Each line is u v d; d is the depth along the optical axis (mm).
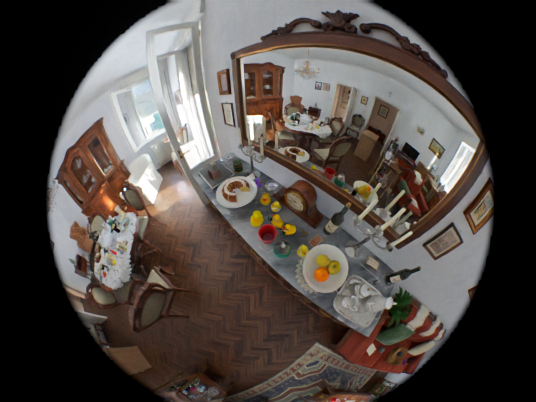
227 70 593
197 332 850
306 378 435
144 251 1416
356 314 444
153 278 831
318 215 825
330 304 519
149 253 1330
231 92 764
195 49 478
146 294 447
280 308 1161
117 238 759
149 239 1569
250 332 955
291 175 918
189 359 510
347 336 685
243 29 265
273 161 970
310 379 410
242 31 281
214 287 1283
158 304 550
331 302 525
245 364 631
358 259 669
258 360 689
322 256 541
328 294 558
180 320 902
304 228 825
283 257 660
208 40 400
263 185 1061
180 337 726
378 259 646
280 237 788
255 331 967
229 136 1215
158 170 2803
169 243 1583
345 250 711
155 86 512
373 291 512
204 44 450
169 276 1269
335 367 486
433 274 250
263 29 241
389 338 316
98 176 1018
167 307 713
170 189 2305
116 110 705
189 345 681
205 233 1741
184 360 467
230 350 758
